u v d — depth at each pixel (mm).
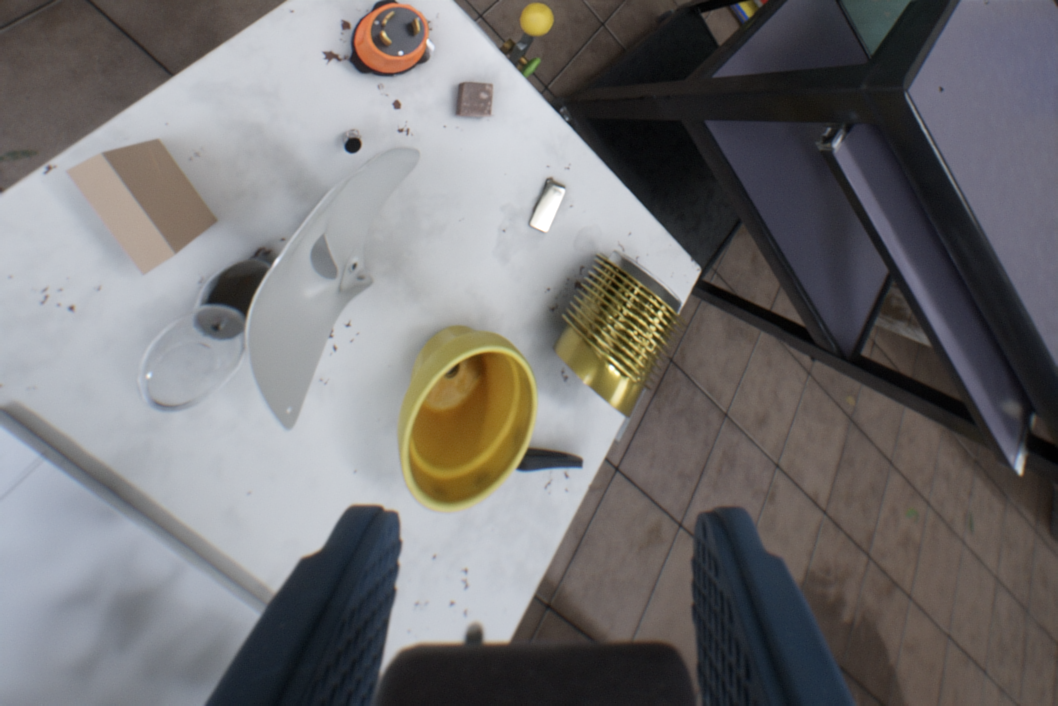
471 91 466
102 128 347
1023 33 730
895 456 1845
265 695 64
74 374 316
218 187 373
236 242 371
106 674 291
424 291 429
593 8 1570
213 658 314
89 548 298
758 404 1573
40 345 311
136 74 971
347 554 86
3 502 285
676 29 1481
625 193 554
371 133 434
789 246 900
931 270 629
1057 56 782
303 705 65
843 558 1617
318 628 74
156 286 344
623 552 1259
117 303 333
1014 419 654
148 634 303
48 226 324
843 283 953
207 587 319
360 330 399
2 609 277
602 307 436
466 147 474
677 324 433
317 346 333
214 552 331
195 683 308
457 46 491
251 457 350
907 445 1891
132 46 977
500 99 502
